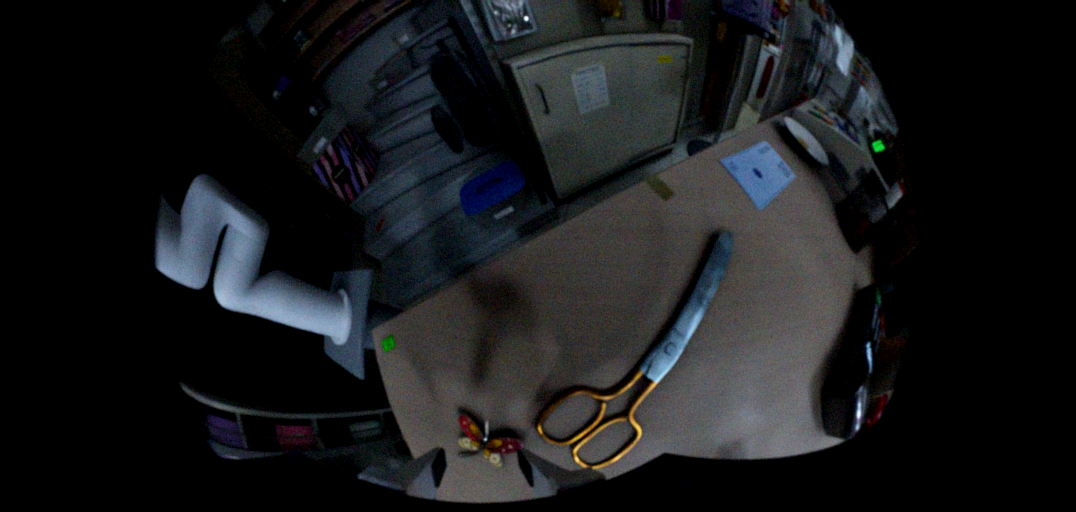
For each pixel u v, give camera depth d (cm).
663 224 14.4
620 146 97.5
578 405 11.2
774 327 8.3
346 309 29.7
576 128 79.2
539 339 13.7
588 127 80.7
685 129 126.4
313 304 22.2
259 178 74.2
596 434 10.0
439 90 45.1
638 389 10.6
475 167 107.7
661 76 64.7
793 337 7.0
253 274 10.5
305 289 21.4
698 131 122.9
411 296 120.8
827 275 6.4
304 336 123.2
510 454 10.4
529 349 13.5
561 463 9.4
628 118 82.4
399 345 15.9
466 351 14.4
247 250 9.0
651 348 11.5
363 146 101.0
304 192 155.7
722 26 37.5
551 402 11.7
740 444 5.4
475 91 49.9
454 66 39.5
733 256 11.8
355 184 100.8
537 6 36.0
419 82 80.4
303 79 38.1
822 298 6.2
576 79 58.7
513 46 48.8
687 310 11.0
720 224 13.0
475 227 115.6
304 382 91.5
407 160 99.3
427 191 111.8
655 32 49.7
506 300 15.3
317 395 98.2
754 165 13.5
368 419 51.9
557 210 124.0
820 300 6.3
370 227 119.1
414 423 12.5
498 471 9.7
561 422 10.9
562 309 14.1
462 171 109.5
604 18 37.0
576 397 11.5
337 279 35.8
